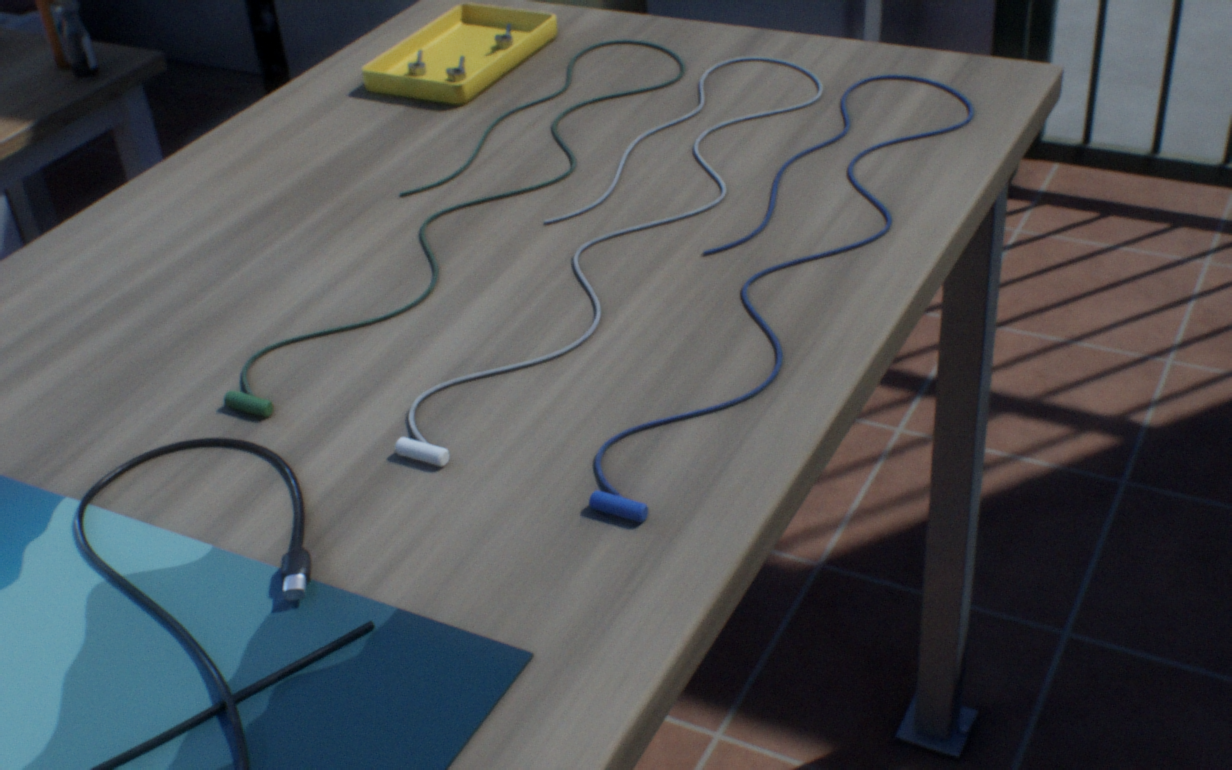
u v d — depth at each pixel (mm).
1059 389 2074
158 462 814
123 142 2278
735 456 782
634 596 699
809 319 887
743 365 852
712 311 902
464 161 1099
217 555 742
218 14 3201
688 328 888
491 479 781
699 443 794
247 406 841
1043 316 2230
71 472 812
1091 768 1527
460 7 1316
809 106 1135
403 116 1174
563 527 744
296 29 3119
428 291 941
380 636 686
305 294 954
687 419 812
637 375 851
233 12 3177
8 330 943
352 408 844
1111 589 1740
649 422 808
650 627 681
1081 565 1777
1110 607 1716
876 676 1653
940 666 1504
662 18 1308
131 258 1011
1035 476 1921
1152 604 1715
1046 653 1664
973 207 993
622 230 988
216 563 737
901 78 1164
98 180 2854
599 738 628
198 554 744
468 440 811
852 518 1878
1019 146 1081
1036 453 1960
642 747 652
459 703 648
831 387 828
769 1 2164
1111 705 1594
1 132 2026
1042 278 2319
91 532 764
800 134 1096
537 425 818
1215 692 1599
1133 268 2324
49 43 2180
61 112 2086
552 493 767
